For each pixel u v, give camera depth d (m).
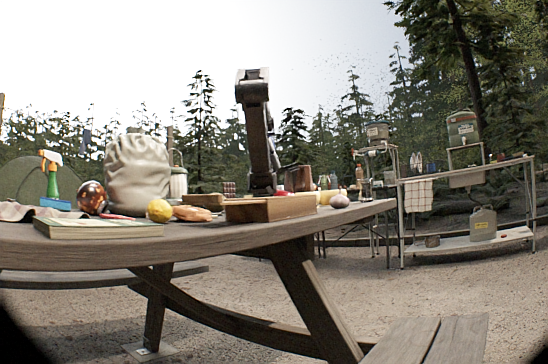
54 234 0.258
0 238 0.188
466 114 2.660
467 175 2.313
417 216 5.028
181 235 0.416
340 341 0.602
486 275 1.723
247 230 0.507
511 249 2.135
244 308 1.832
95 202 0.658
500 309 1.116
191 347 1.174
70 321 1.130
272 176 0.885
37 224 0.293
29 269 0.207
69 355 0.762
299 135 7.536
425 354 0.439
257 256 0.829
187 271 1.348
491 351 0.759
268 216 0.618
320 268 2.926
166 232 0.444
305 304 0.676
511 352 0.678
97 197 0.666
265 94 0.773
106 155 0.772
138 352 1.002
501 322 0.972
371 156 3.200
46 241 0.239
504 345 0.758
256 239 0.518
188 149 7.144
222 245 0.454
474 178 2.274
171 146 3.428
